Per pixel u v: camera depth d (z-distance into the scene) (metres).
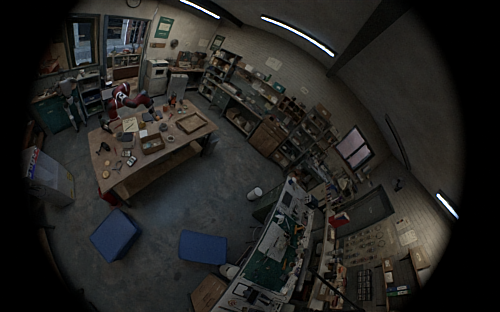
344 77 1.605
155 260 0.838
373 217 1.378
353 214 2.019
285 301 0.537
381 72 0.534
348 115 2.155
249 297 0.431
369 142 2.020
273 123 2.796
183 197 1.671
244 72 3.058
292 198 1.604
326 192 1.396
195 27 2.099
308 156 2.867
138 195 1.260
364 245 1.063
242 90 3.355
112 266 0.417
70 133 0.691
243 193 2.288
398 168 1.249
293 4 0.595
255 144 3.266
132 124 1.072
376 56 0.437
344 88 1.942
